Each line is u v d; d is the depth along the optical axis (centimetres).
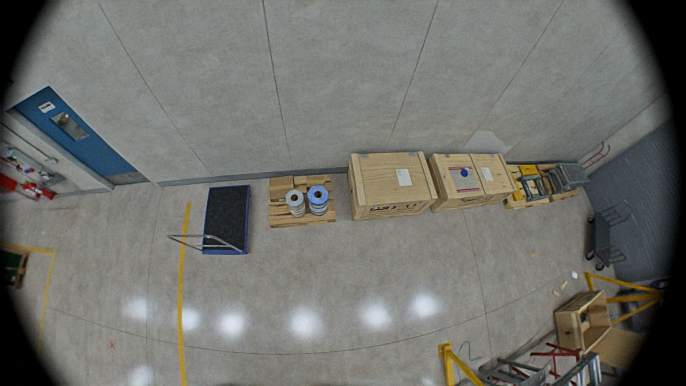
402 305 226.1
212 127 193.0
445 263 250.4
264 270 237.6
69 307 163.4
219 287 222.5
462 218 280.2
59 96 106.4
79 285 183.9
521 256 253.9
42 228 208.2
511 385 165.2
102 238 226.0
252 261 241.3
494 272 243.8
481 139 255.0
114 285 198.4
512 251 257.8
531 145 274.6
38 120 112.9
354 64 153.7
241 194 262.0
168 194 271.9
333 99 185.3
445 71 160.3
